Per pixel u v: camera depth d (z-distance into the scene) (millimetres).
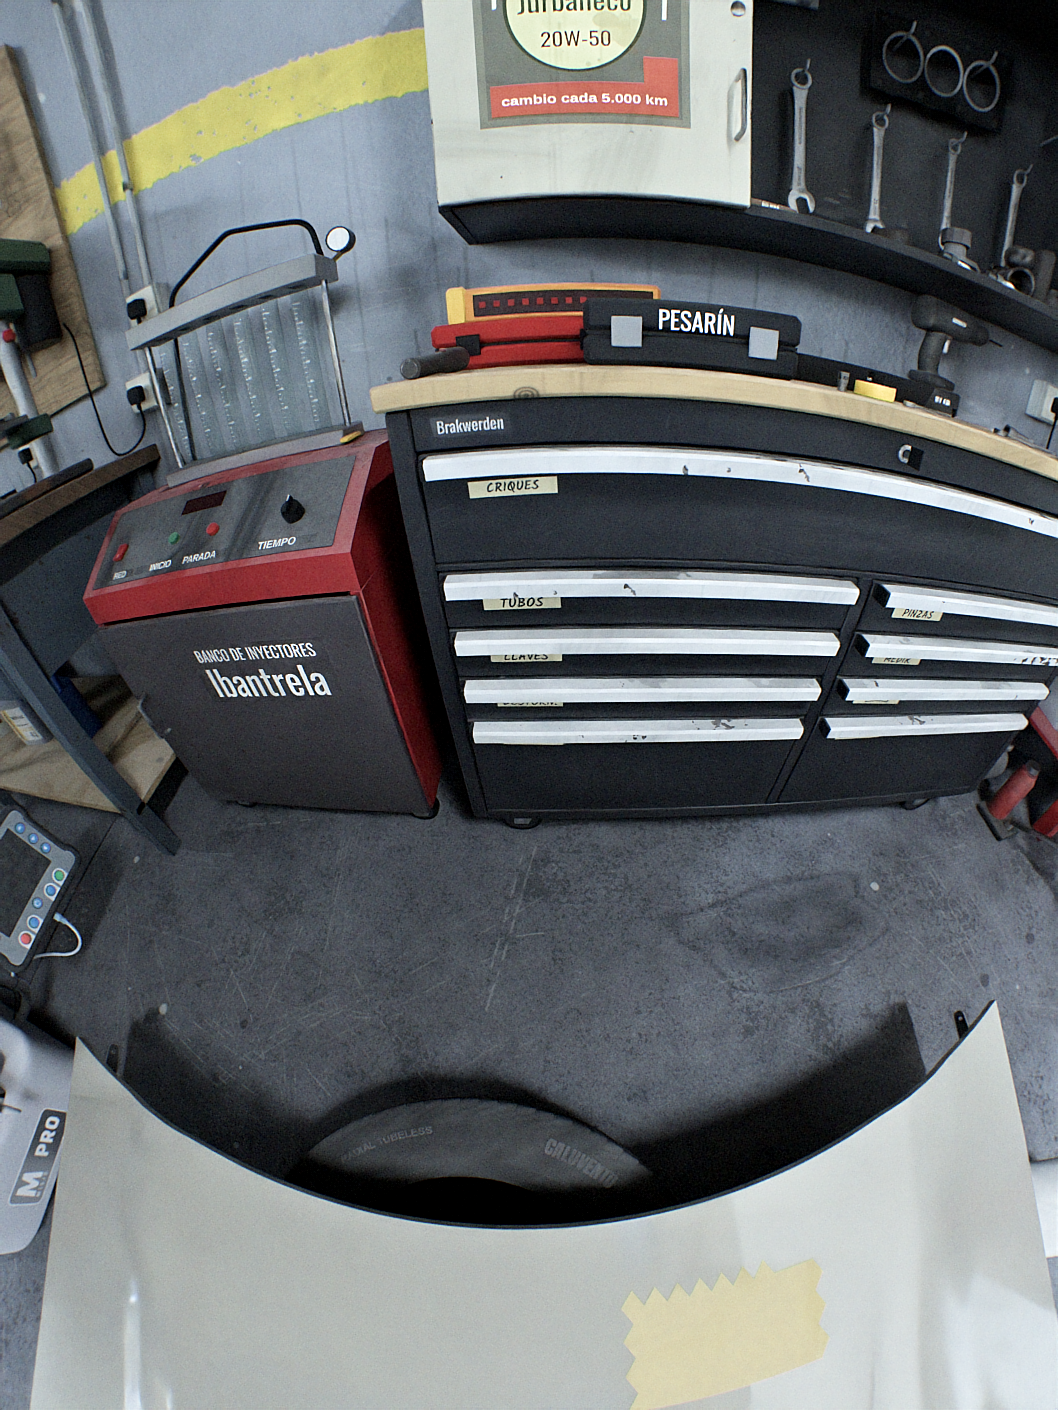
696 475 464
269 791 947
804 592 524
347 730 795
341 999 751
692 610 584
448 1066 666
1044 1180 265
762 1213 295
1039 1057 473
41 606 626
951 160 319
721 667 645
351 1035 699
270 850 1006
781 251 535
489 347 576
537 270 640
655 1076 639
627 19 206
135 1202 257
